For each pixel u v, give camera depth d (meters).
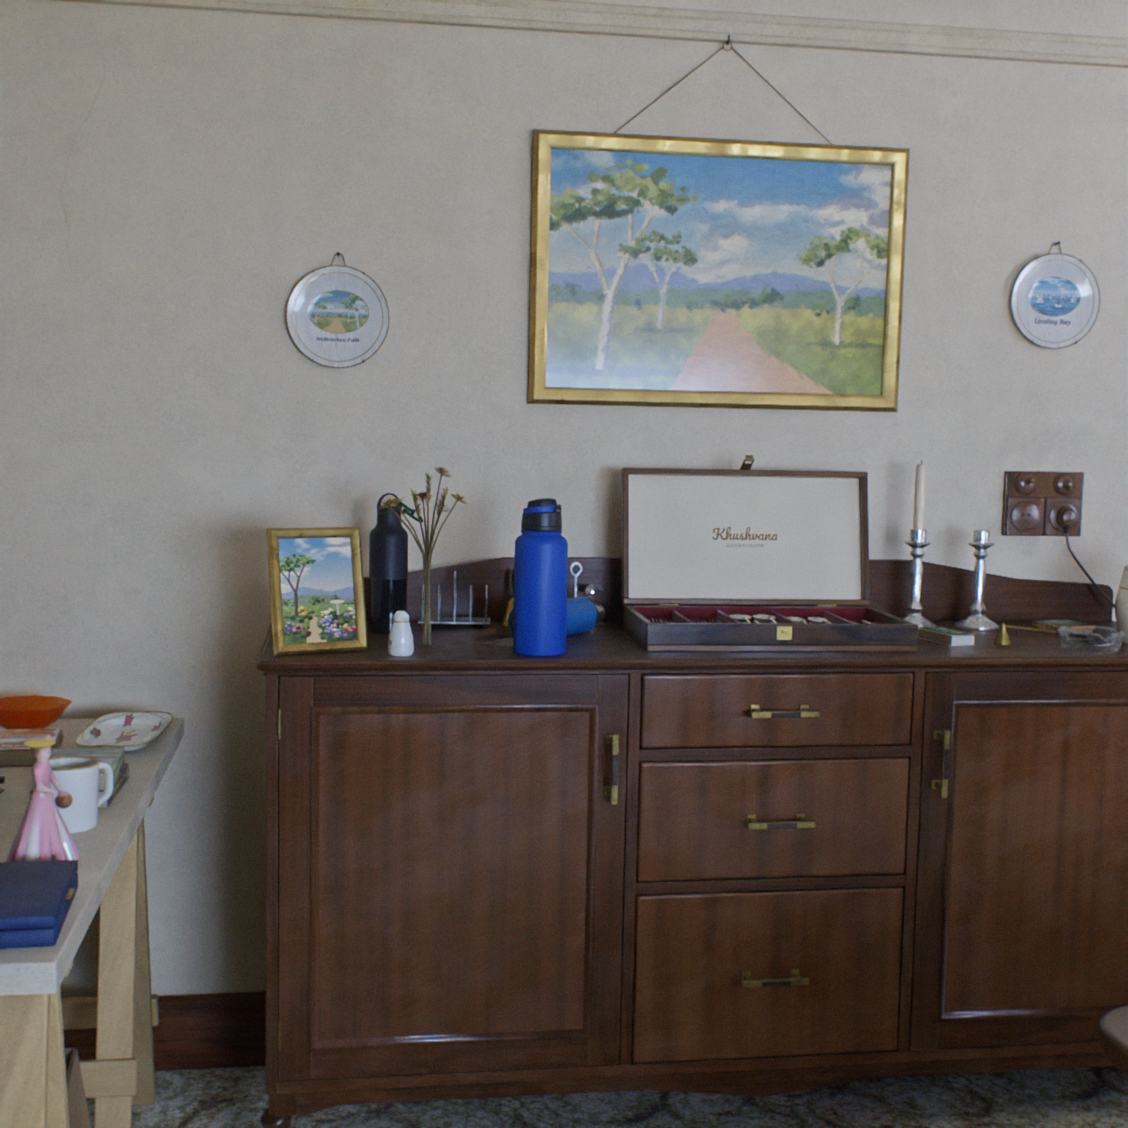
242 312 2.860
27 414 2.817
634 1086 2.609
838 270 3.026
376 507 2.752
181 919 2.959
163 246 2.825
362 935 2.506
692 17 2.917
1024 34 3.025
